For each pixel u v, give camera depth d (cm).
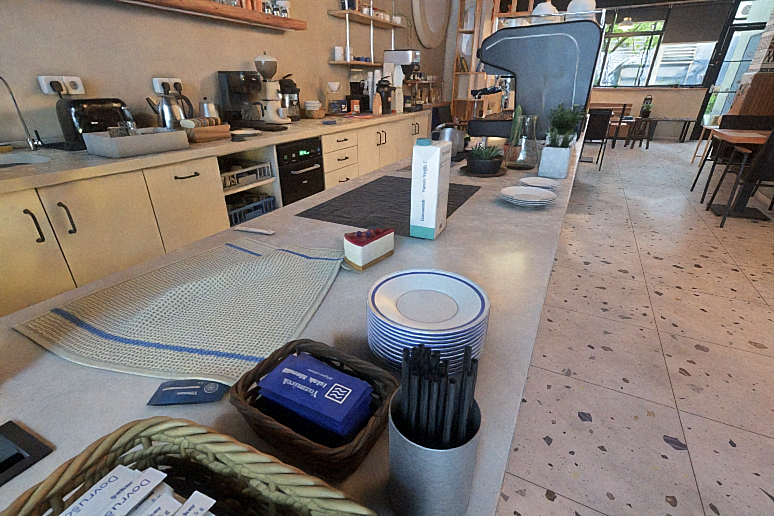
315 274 66.5
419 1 499.5
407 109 418.3
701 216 372.9
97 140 164.3
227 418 38.6
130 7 213.7
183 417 38.7
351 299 59.4
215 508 30.3
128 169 159.5
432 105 547.9
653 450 138.0
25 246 136.6
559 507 119.3
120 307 56.8
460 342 40.4
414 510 27.9
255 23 270.0
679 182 495.8
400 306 46.2
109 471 28.8
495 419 38.5
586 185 483.2
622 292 239.5
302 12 330.4
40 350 48.3
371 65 410.6
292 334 50.7
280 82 304.1
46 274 143.6
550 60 158.1
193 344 48.8
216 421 38.2
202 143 203.2
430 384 25.8
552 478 127.8
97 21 201.5
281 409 36.0
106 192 155.8
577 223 354.8
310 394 34.3
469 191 117.6
